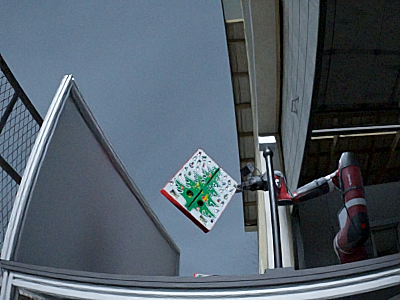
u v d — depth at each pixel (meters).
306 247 3.559
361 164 6.366
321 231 3.640
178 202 1.291
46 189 0.918
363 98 3.684
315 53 1.539
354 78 3.429
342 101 3.765
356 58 3.180
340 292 0.505
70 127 1.102
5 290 0.614
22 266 0.634
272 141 0.762
